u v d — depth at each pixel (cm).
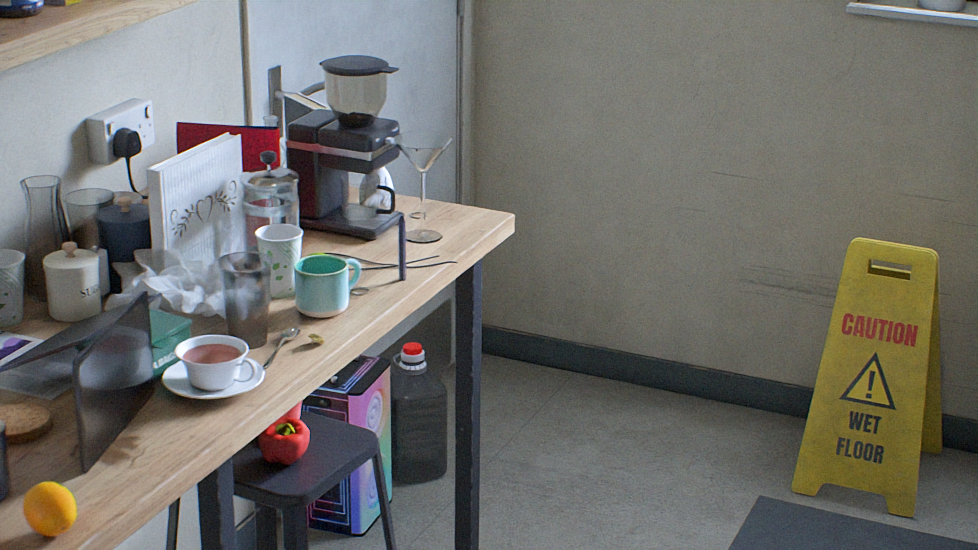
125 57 303.2
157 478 225.5
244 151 298.0
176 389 247.0
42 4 259.5
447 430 432.2
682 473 413.0
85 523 214.4
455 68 435.0
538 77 439.2
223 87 334.8
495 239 316.4
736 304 439.0
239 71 339.2
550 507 396.7
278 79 353.2
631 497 401.7
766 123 417.9
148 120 305.9
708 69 419.1
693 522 391.4
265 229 283.9
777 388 441.1
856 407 396.9
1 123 275.3
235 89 339.0
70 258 271.3
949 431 425.4
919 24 393.6
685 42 419.1
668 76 424.2
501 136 450.0
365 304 281.2
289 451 277.4
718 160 426.7
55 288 270.4
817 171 416.8
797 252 426.7
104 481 224.5
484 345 474.4
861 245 392.9
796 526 389.3
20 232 284.5
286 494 271.7
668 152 431.6
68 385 251.0
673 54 421.5
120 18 266.8
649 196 438.2
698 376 449.6
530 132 445.9
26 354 252.1
